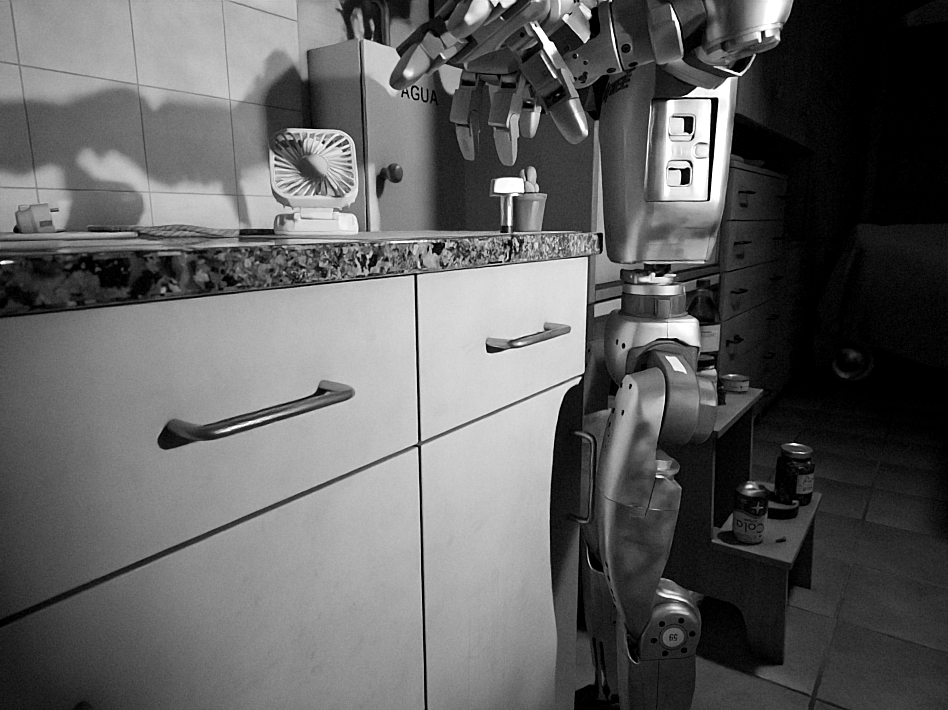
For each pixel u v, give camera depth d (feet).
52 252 1.138
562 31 1.813
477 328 2.293
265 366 1.576
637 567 2.759
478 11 1.292
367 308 1.837
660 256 2.767
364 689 2.017
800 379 12.214
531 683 2.974
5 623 1.184
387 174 3.766
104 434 1.282
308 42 3.866
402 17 4.477
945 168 14.674
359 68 3.649
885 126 15.182
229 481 1.530
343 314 1.765
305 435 1.704
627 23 1.796
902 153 15.083
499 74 2.390
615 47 1.831
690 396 2.601
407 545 2.110
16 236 1.928
